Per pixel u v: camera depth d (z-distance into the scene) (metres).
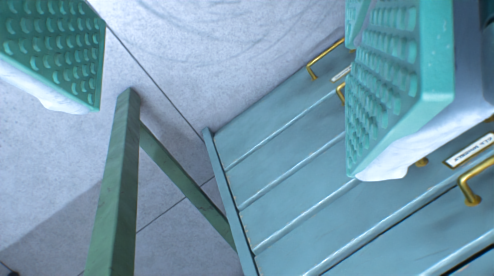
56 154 1.218
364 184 0.705
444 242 0.554
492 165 0.599
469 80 0.065
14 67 0.101
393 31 0.073
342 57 1.078
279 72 1.239
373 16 0.088
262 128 1.048
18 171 1.218
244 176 0.934
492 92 0.053
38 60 0.105
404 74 0.063
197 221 1.361
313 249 0.666
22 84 0.110
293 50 1.224
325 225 0.688
